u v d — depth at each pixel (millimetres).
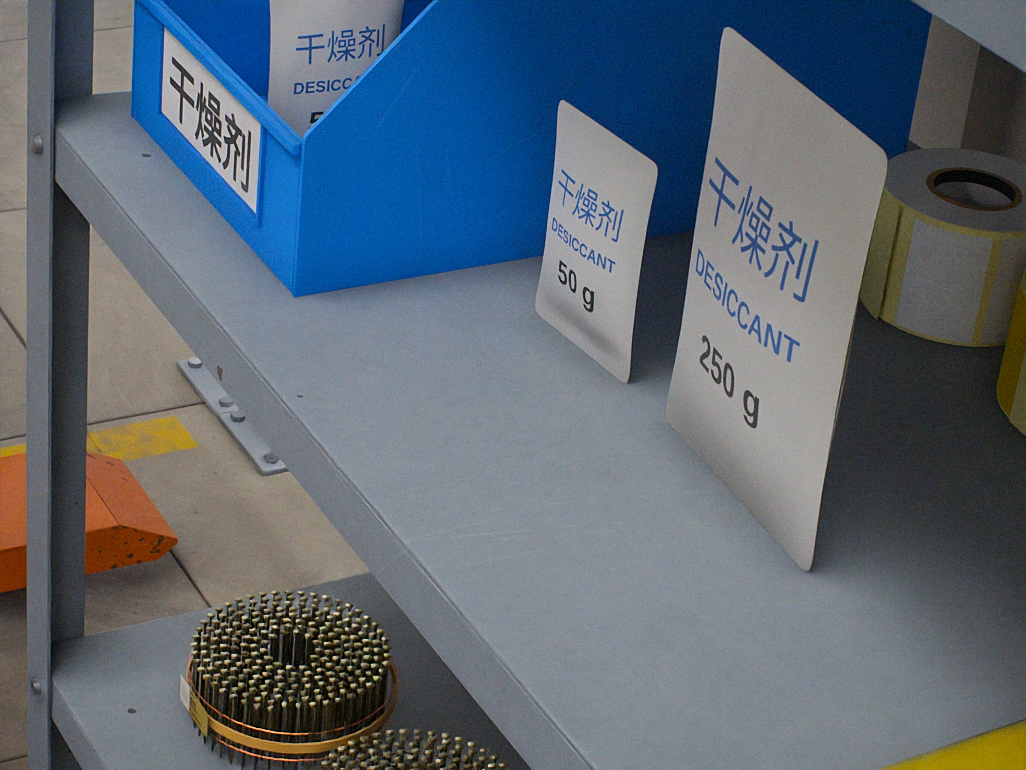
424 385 1108
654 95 1210
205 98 1220
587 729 909
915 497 1068
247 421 2685
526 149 1189
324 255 1162
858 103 1278
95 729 1444
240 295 1163
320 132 1127
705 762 899
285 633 1460
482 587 979
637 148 1222
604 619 969
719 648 960
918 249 1173
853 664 959
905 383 1152
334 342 1134
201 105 1226
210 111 1217
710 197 1018
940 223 1162
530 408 1100
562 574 992
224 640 1448
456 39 1138
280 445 1100
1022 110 1510
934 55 1546
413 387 1106
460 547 1002
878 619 987
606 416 1101
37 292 1366
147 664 1502
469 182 1182
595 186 1104
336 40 1225
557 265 1140
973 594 1008
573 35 1169
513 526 1019
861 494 1066
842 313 952
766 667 952
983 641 980
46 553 1436
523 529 1017
